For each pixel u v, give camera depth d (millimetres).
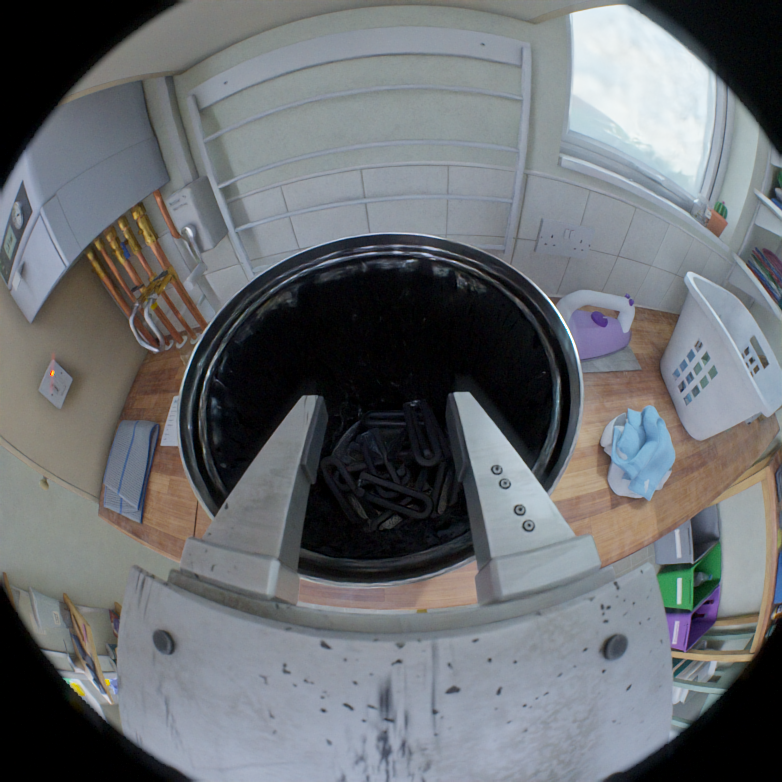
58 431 241
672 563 666
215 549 50
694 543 690
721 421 256
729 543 419
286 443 84
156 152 202
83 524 388
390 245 223
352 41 134
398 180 387
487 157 338
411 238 213
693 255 381
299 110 248
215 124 220
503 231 471
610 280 540
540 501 66
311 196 400
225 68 122
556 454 123
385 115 277
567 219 423
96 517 476
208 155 253
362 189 400
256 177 343
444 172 372
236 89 165
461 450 84
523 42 107
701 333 288
